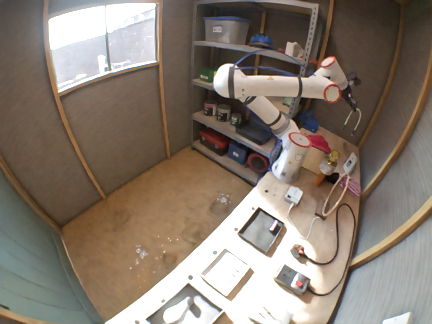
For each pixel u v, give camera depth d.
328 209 0.626
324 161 0.661
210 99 2.040
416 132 0.339
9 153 0.515
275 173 0.788
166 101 1.626
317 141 1.052
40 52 0.469
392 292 0.145
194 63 1.632
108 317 0.651
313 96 0.519
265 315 0.304
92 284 0.823
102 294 0.788
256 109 0.719
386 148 0.628
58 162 0.944
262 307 0.326
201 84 1.562
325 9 0.770
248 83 0.523
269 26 1.177
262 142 1.501
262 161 1.687
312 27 0.703
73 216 1.222
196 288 0.379
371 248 0.360
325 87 0.479
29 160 0.697
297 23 1.006
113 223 1.309
